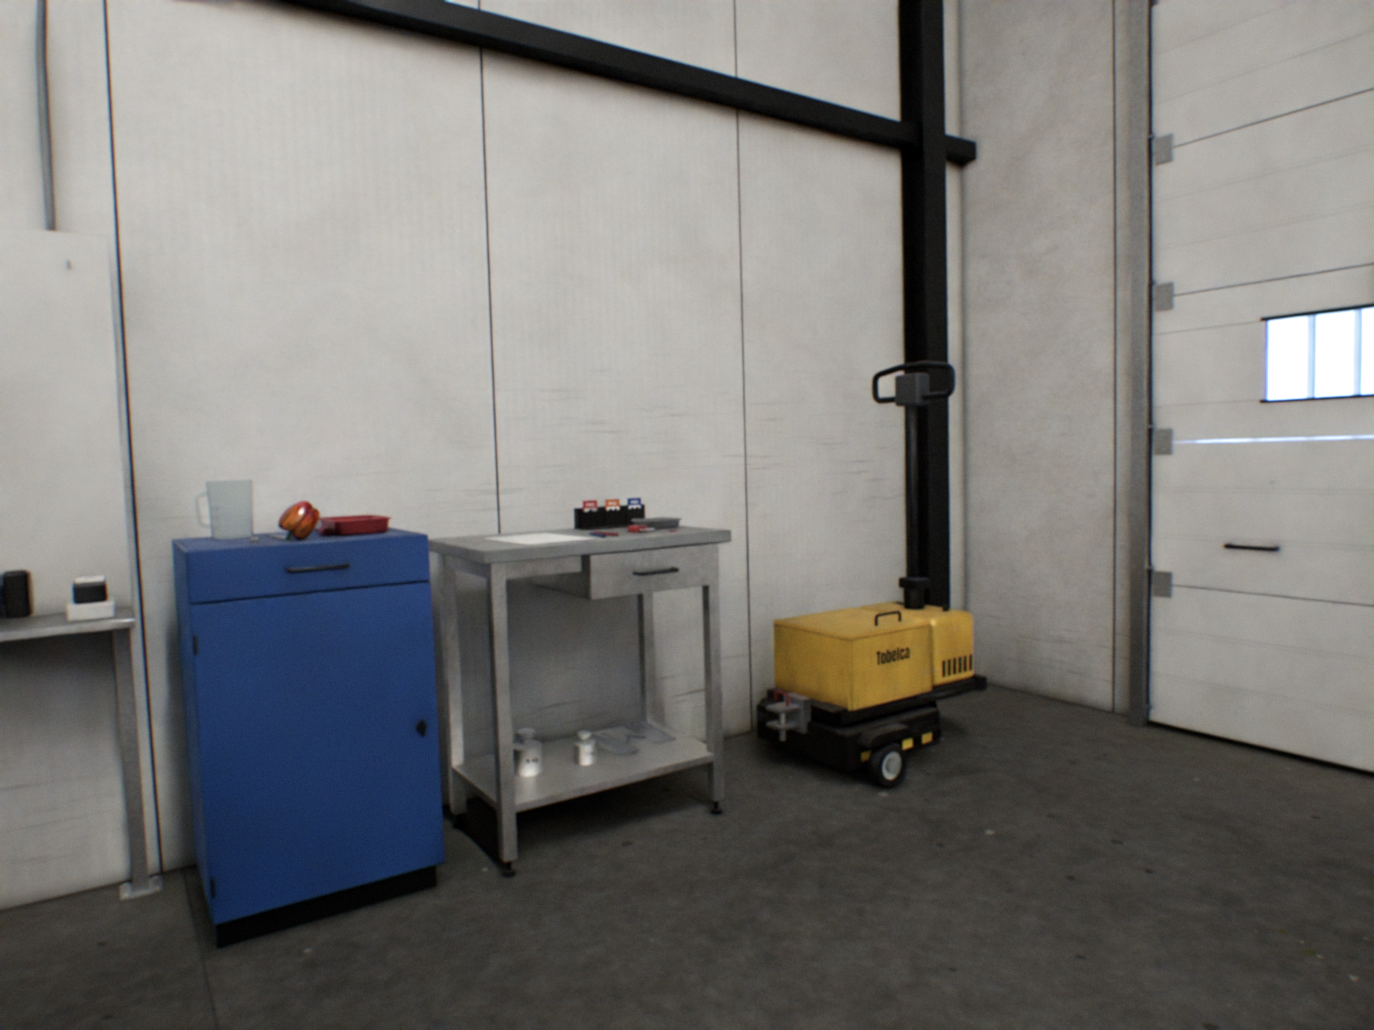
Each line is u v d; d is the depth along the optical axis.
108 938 2.118
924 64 3.847
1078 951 1.962
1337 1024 1.675
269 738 2.067
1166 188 3.350
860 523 3.933
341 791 2.163
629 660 3.298
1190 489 3.346
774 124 3.576
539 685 3.098
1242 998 1.769
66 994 1.888
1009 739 3.425
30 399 2.211
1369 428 2.853
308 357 2.634
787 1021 1.752
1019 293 3.990
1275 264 3.055
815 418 3.761
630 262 3.232
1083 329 3.743
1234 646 3.247
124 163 2.353
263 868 2.070
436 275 2.838
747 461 3.568
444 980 1.922
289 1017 1.800
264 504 2.584
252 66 2.515
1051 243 3.841
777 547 3.673
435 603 2.880
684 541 2.637
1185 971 1.870
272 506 2.596
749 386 3.558
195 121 2.442
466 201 2.883
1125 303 3.582
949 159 4.131
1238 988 1.803
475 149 2.892
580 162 3.104
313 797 2.127
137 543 2.412
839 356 3.823
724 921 2.142
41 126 2.222
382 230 2.738
